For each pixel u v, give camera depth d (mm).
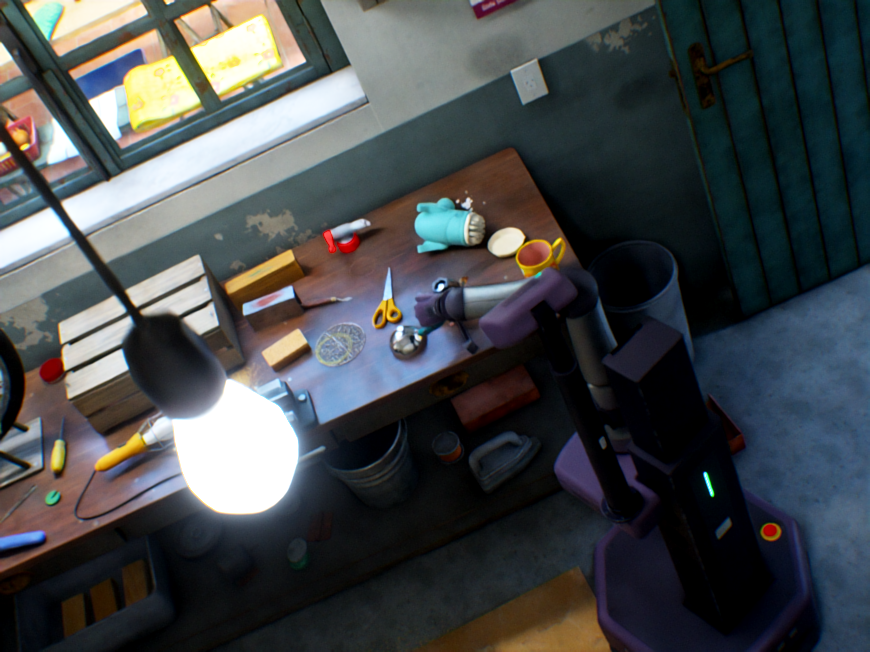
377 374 3084
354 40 3161
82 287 3430
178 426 653
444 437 3700
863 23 3303
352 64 3202
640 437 2588
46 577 3207
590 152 3563
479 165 3472
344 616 3710
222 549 3778
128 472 3160
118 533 3172
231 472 655
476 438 3720
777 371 3749
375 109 3303
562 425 3642
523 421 3701
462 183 3447
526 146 3495
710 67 3272
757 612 3006
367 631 3649
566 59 3348
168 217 3358
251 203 3392
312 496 3792
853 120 3506
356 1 3095
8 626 4140
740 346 3856
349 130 3324
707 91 3313
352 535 3644
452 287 3074
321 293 3351
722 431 2638
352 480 3503
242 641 3778
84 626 3717
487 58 3289
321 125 3300
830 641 3159
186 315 3485
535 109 3425
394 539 3583
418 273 3271
